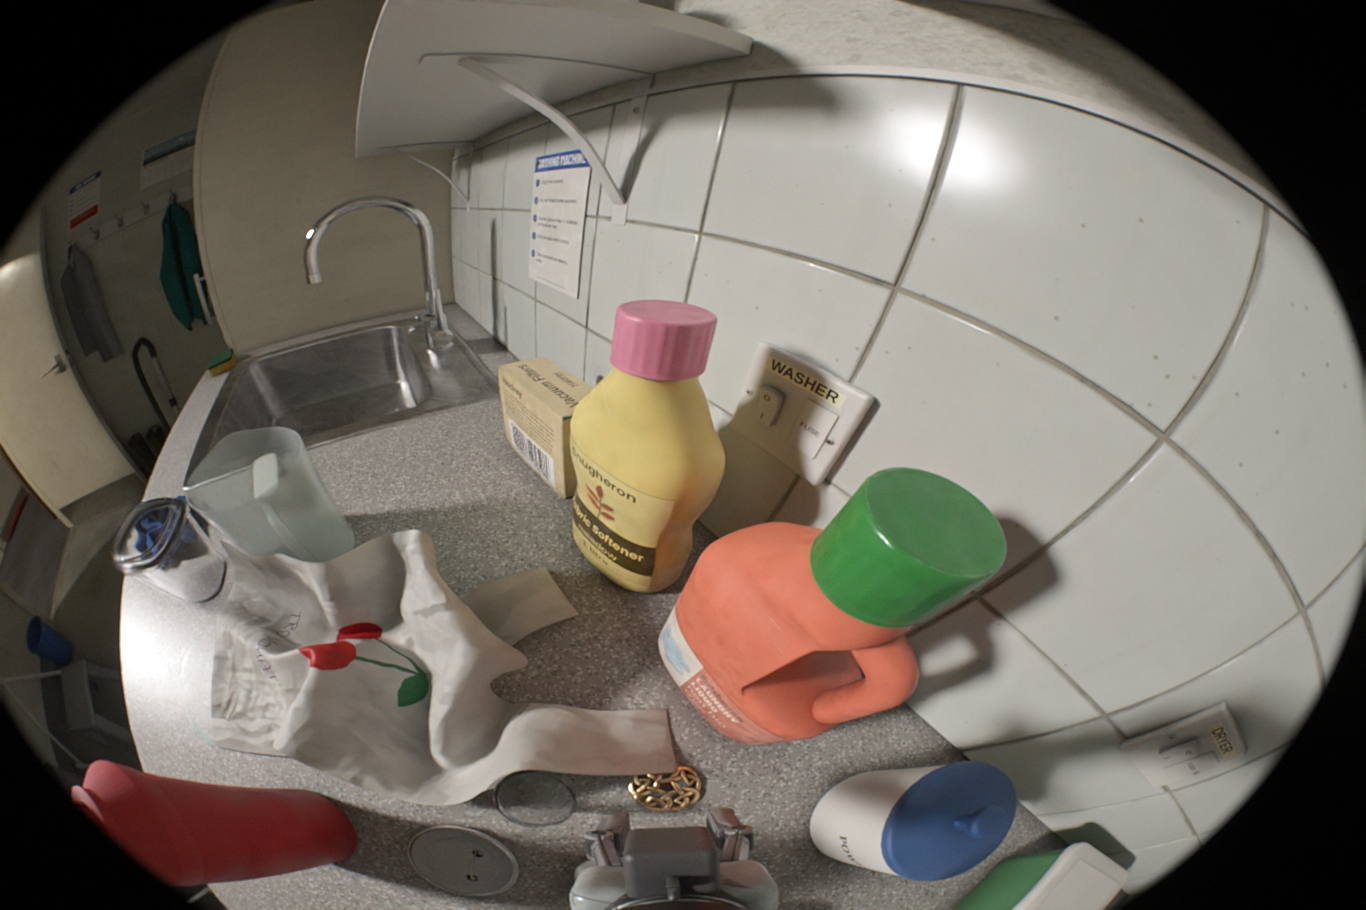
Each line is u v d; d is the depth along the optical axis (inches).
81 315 18.17
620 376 8.32
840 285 7.76
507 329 26.11
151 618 7.84
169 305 32.22
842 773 8.71
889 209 5.86
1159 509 3.95
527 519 15.69
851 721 10.23
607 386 8.72
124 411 37.35
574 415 10.34
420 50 3.36
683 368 7.78
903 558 3.97
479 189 21.30
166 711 5.34
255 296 23.18
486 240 23.44
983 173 3.94
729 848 3.60
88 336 22.10
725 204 8.77
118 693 16.57
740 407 11.49
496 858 5.58
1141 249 2.58
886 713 10.42
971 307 5.79
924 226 5.58
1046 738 6.13
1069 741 5.46
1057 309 4.48
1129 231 2.56
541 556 14.40
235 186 13.68
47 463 21.33
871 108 4.37
